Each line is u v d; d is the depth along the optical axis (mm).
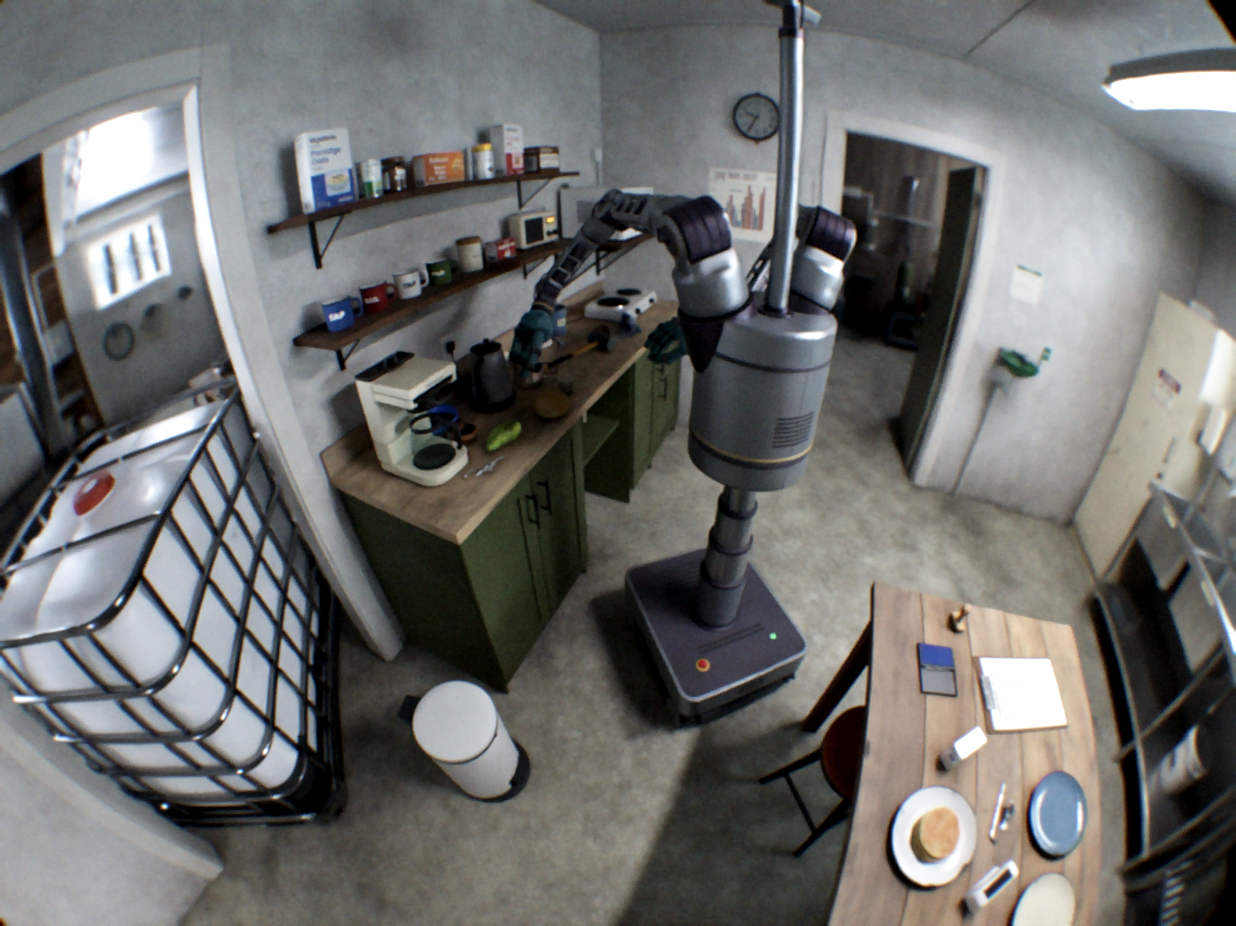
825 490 2641
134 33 287
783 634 1536
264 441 1154
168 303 4059
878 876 516
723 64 1880
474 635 1460
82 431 2942
